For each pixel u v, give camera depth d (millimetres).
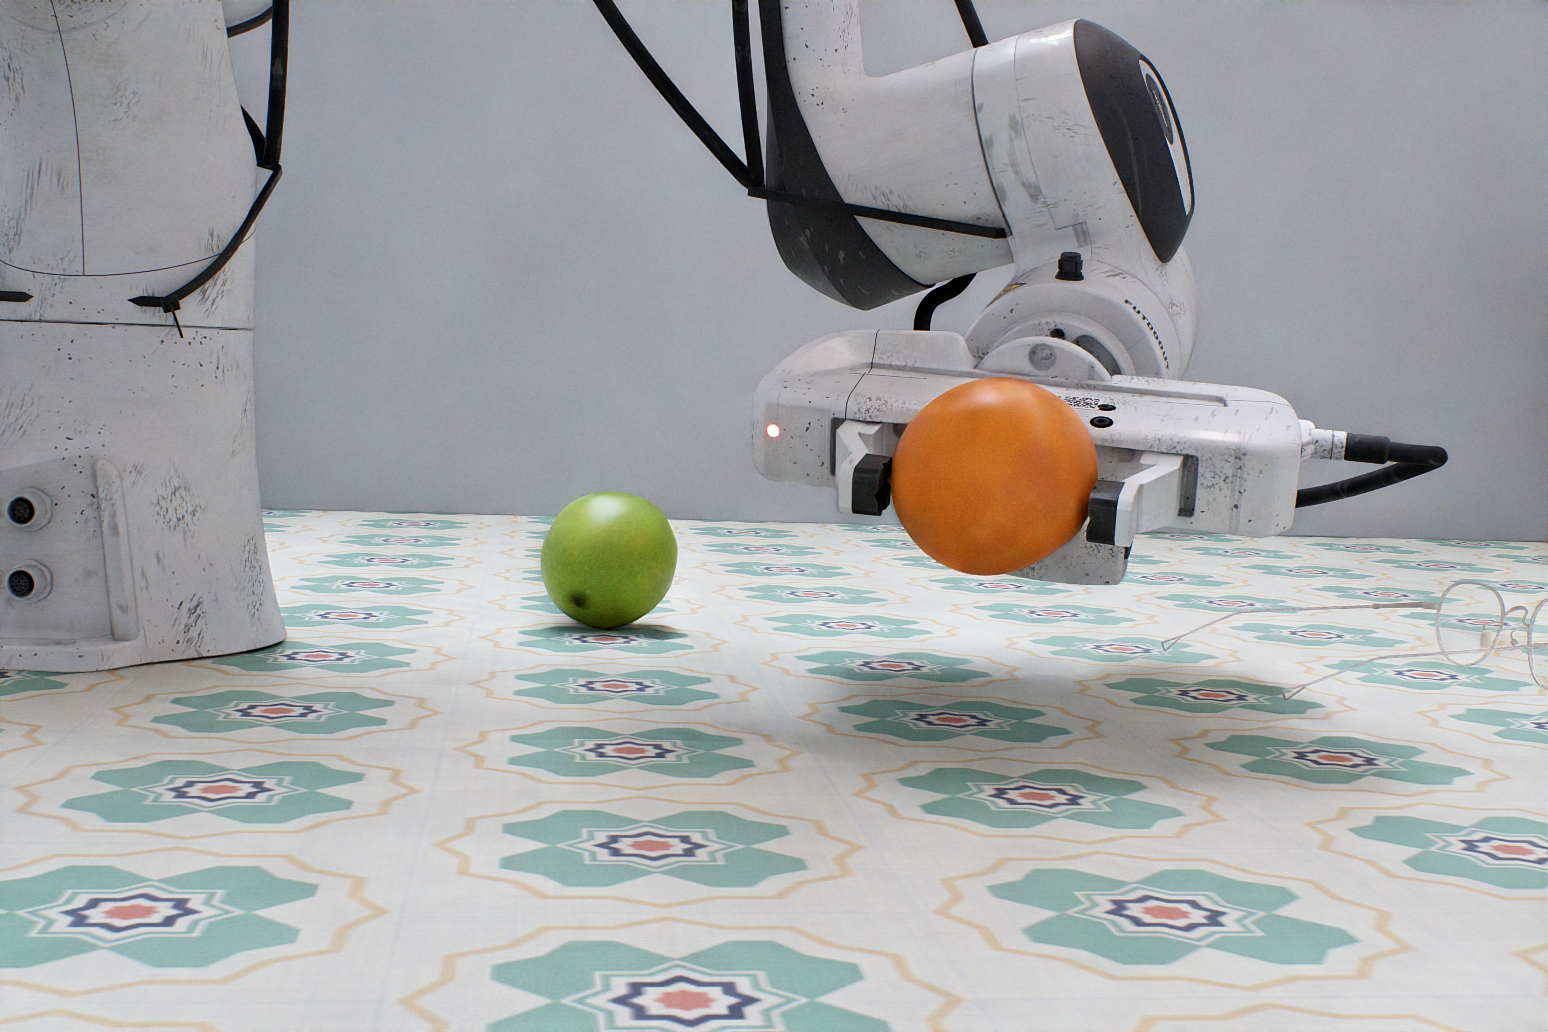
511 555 1263
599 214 1554
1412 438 1655
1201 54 1603
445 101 1532
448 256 1543
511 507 1566
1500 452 1666
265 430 1537
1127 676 856
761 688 789
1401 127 1630
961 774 638
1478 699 828
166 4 771
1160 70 1600
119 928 439
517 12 1533
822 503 1597
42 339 795
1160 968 438
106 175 786
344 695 739
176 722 676
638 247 1560
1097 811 591
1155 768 659
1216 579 1275
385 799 573
